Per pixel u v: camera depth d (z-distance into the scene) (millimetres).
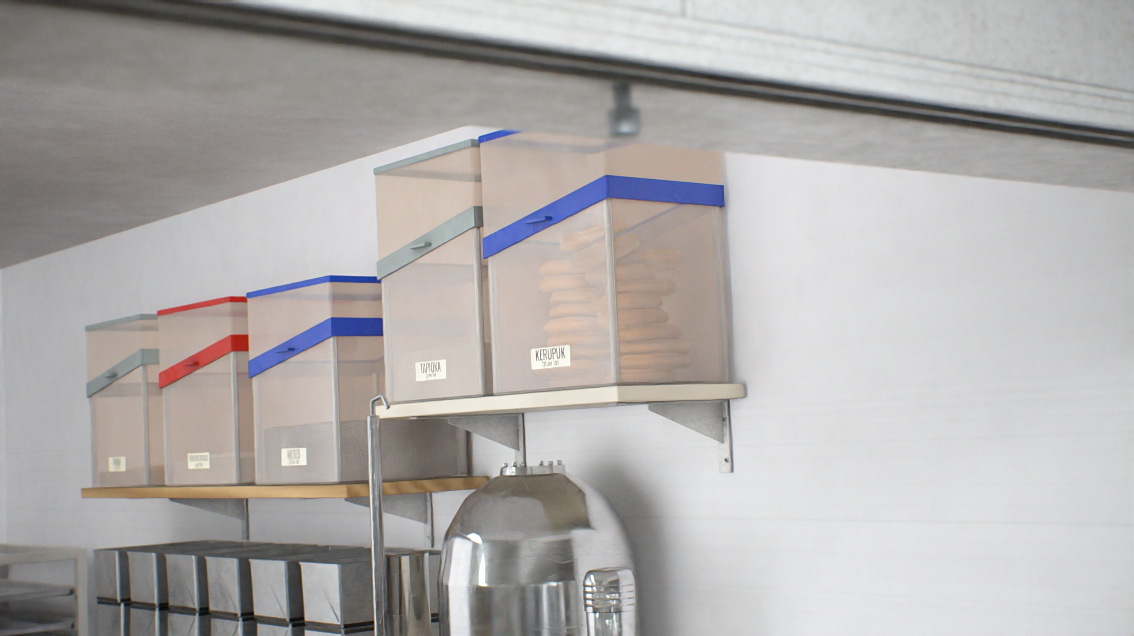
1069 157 1455
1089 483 1966
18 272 4753
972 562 2099
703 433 2422
